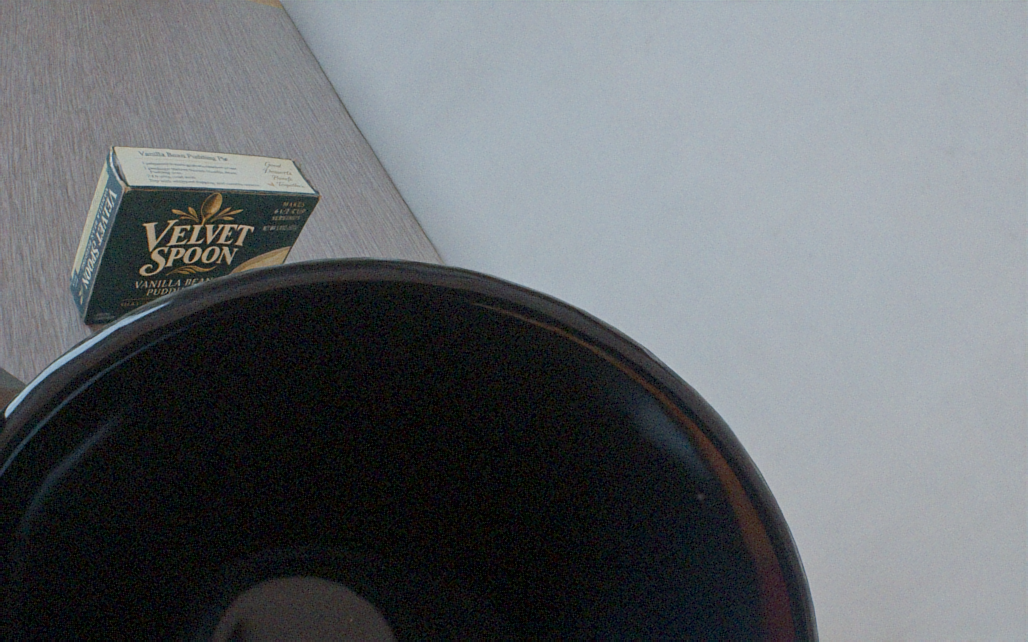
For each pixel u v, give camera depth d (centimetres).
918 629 32.9
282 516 8.8
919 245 33.9
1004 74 30.2
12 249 32.2
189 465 6.5
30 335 29.9
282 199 34.9
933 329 33.5
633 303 45.6
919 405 33.9
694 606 7.1
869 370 35.8
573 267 48.6
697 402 6.5
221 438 6.5
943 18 32.1
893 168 34.7
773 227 39.4
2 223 32.8
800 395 38.4
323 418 7.0
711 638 7.0
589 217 47.7
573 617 8.3
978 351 31.8
